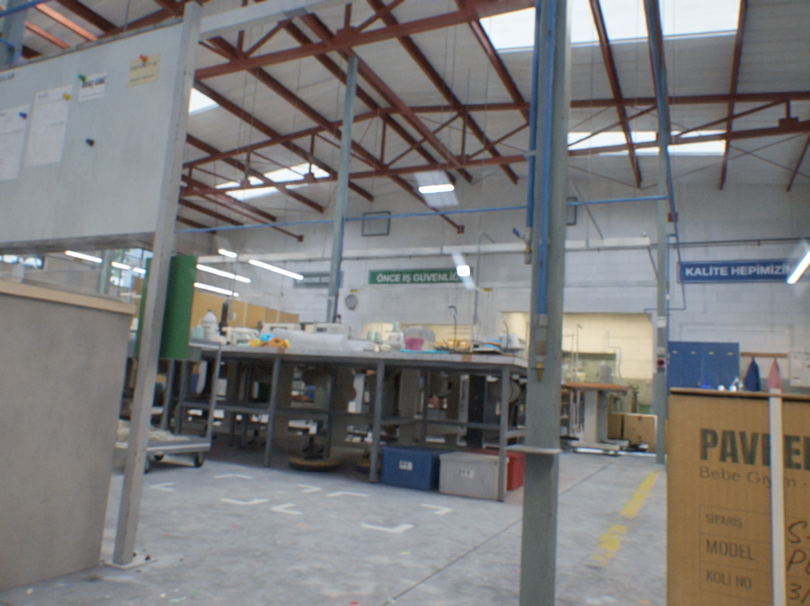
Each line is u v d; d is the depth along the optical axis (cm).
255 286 1646.2
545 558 159.1
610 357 1503.4
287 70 971.3
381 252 674.5
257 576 174.2
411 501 307.3
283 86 1012.2
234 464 395.0
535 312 170.8
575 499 348.6
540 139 178.5
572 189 1309.3
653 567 213.2
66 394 165.4
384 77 983.1
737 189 1168.8
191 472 350.9
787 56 739.7
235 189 1187.9
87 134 214.1
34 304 157.5
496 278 1351.3
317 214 1594.7
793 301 1099.2
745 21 687.9
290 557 195.2
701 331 1156.3
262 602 154.1
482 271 1368.4
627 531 270.6
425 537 234.0
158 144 197.1
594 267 1262.4
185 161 1289.9
